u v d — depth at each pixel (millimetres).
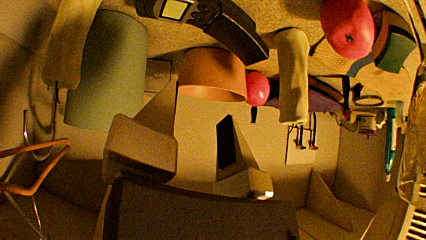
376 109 350
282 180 669
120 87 179
